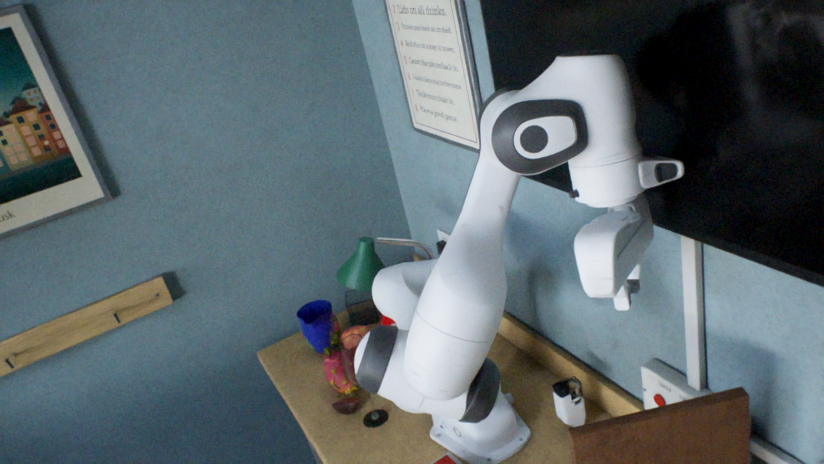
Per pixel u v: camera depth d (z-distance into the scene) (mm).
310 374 1714
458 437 1373
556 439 1341
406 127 1745
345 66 1771
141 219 1639
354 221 1924
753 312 953
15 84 1418
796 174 724
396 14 1508
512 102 779
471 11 1271
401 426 1471
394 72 1676
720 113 779
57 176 1509
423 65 1493
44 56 1428
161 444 1846
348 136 1835
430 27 1398
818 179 704
